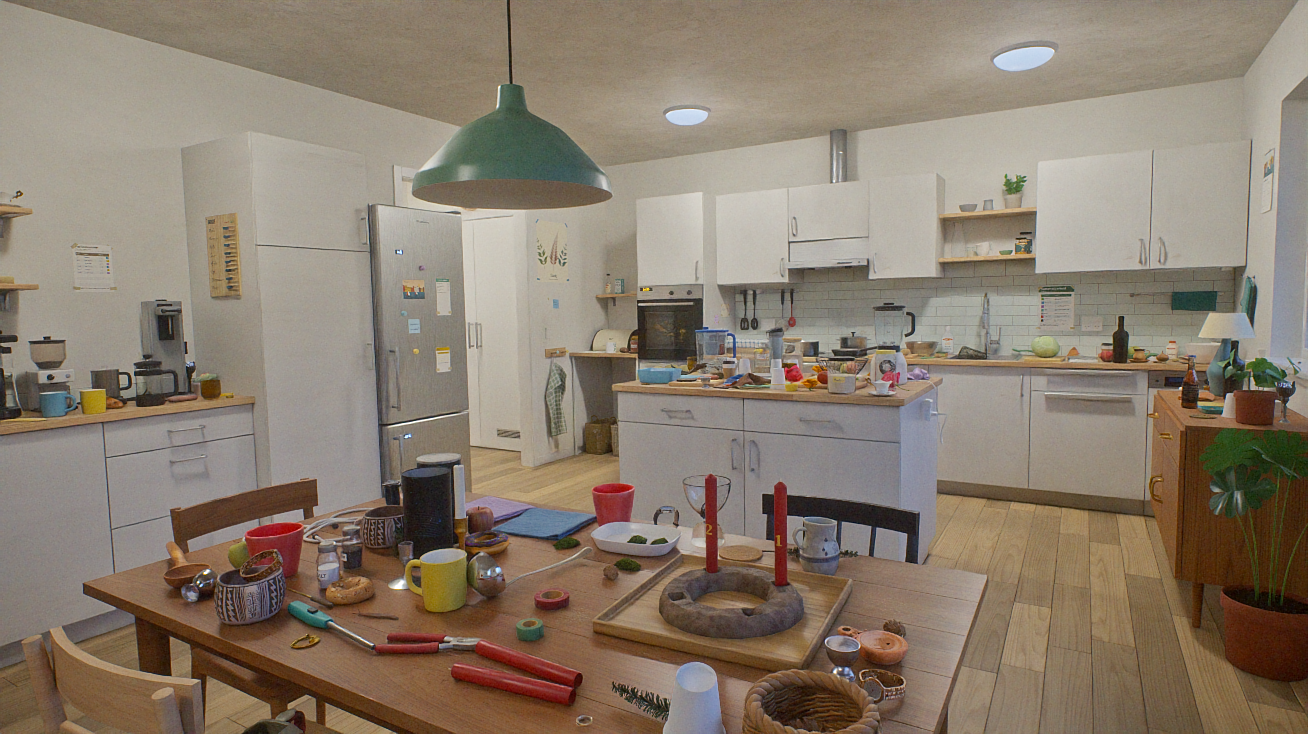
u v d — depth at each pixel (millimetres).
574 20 3236
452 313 4185
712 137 5537
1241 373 2704
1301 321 3420
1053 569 3412
